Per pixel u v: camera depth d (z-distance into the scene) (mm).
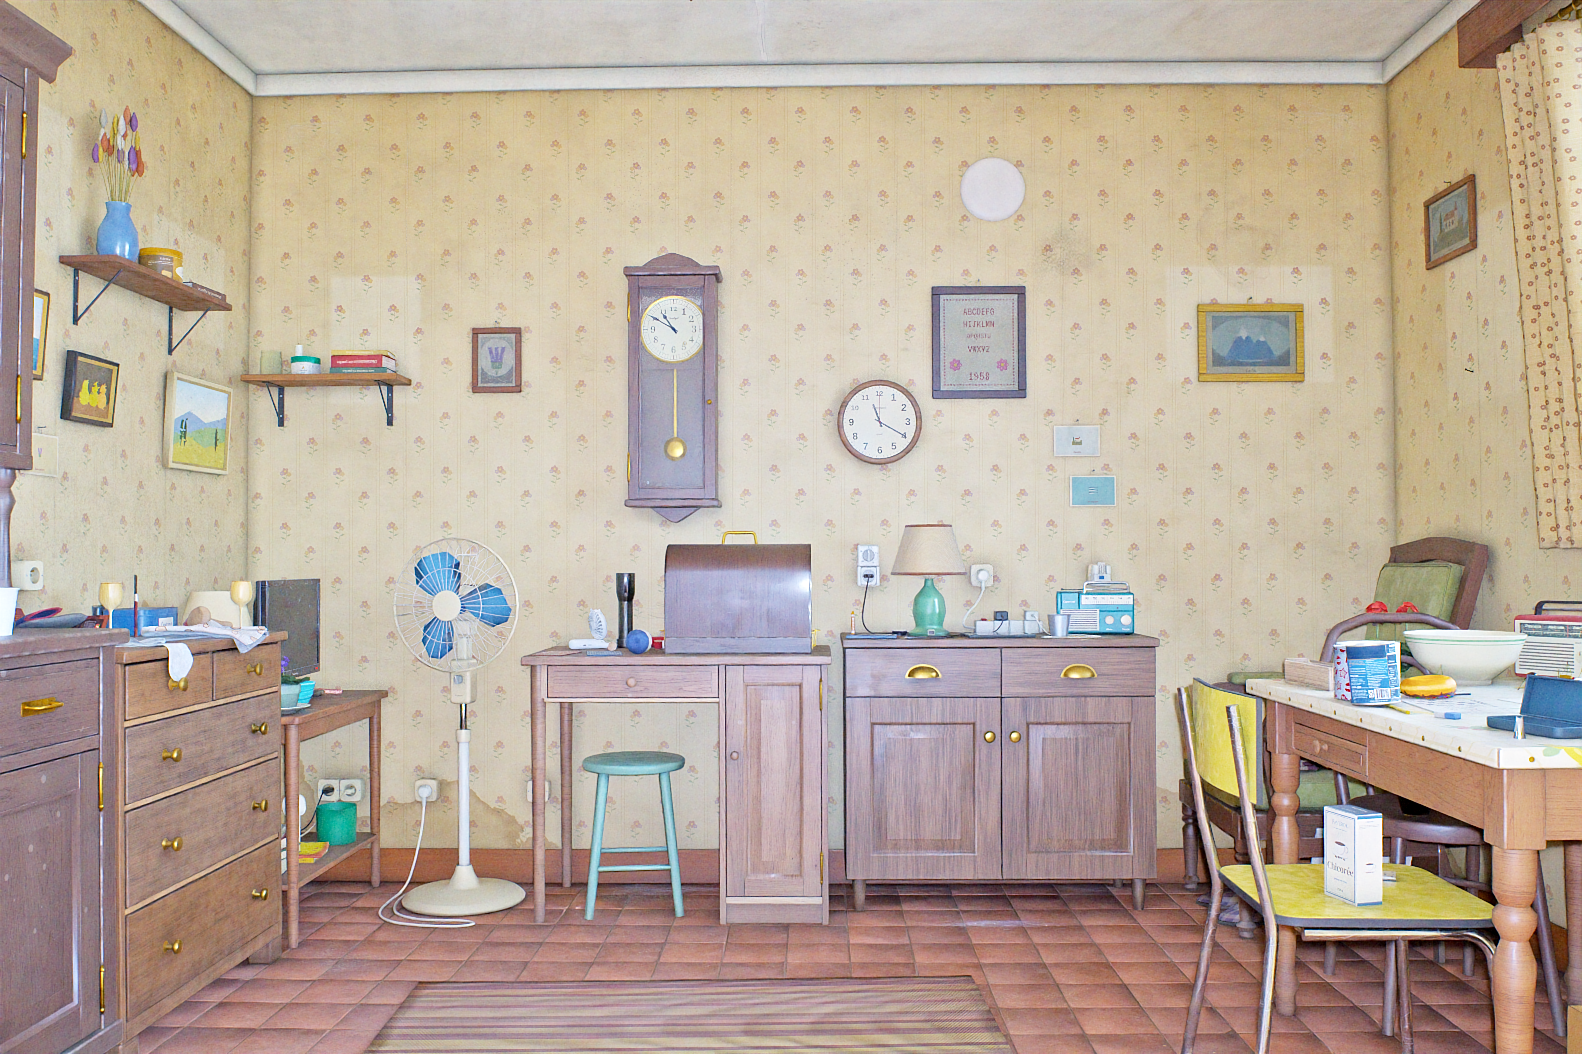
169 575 3581
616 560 4059
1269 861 3313
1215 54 3980
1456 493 3618
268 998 2949
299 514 4084
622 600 3926
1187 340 4035
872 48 3941
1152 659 3652
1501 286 3364
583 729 4049
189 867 2775
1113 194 4050
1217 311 4022
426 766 4057
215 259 3862
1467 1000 2887
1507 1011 1868
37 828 2197
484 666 4060
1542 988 2963
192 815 2793
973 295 4046
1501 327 3367
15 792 2133
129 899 2526
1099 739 3651
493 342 4075
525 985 3032
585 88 4079
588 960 3246
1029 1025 2774
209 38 3768
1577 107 2846
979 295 4045
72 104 3095
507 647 4060
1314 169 4038
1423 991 2954
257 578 4082
